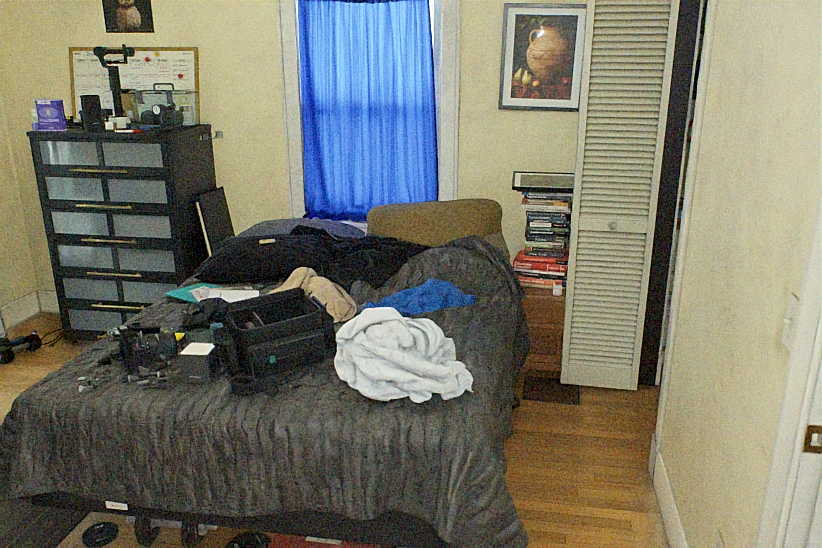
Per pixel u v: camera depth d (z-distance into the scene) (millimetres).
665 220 3306
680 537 2280
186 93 3697
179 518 2250
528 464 2908
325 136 3934
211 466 2142
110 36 3920
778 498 1451
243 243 3338
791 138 1520
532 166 3755
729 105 2023
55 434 2206
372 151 3886
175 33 3853
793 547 1440
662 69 3011
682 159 3212
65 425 2193
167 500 2208
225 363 2336
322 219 3895
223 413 2122
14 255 4333
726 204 2000
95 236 3769
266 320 2493
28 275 4463
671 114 3154
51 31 3969
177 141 3605
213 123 3980
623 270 3325
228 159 4034
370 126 3835
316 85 3854
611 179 3203
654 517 2582
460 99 3708
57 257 3851
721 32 2154
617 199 3224
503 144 3745
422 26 3640
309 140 3881
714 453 1991
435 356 2265
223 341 2297
